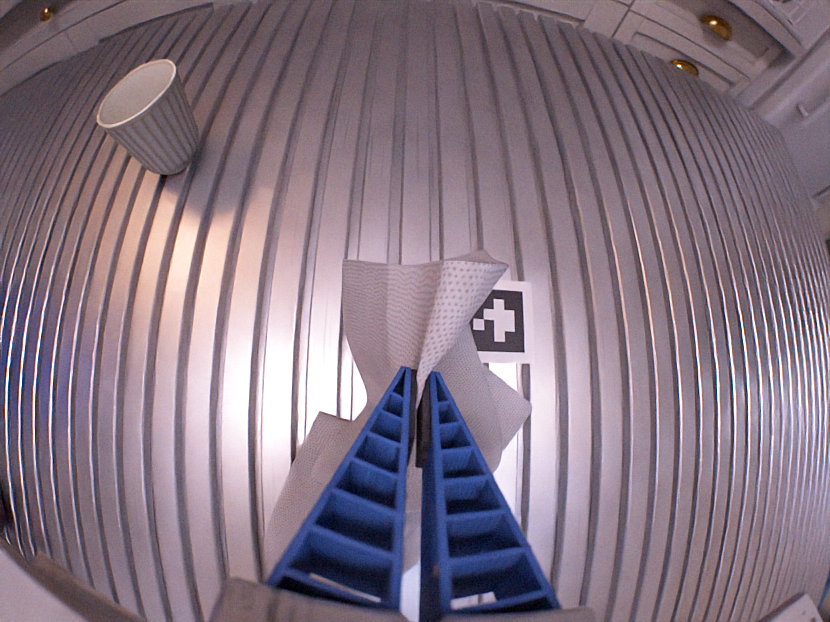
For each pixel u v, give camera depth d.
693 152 0.348
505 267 0.112
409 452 0.084
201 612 0.191
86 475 0.196
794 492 0.253
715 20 0.362
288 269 0.256
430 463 0.077
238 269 0.252
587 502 0.235
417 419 0.102
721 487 0.246
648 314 0.280
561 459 0.250
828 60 0.232
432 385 0.103
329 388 0.239
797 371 0.292
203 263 0.250
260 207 0.265
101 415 0.211
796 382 0.287
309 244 0.275
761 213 0.344
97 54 0.309
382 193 0.278
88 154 0.264
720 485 0.246
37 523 0.169
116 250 0.247
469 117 0.314
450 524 0.058
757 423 0.266
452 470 0.079
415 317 0.118
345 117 0.294
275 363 0.239
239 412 0.228
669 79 0.388
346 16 0.339
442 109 0.307
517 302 0.267
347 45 0.338
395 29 0.337
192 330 0.237
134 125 0.181
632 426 0.253
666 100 0.368
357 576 0.052
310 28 0.328
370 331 0.163
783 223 0.352
